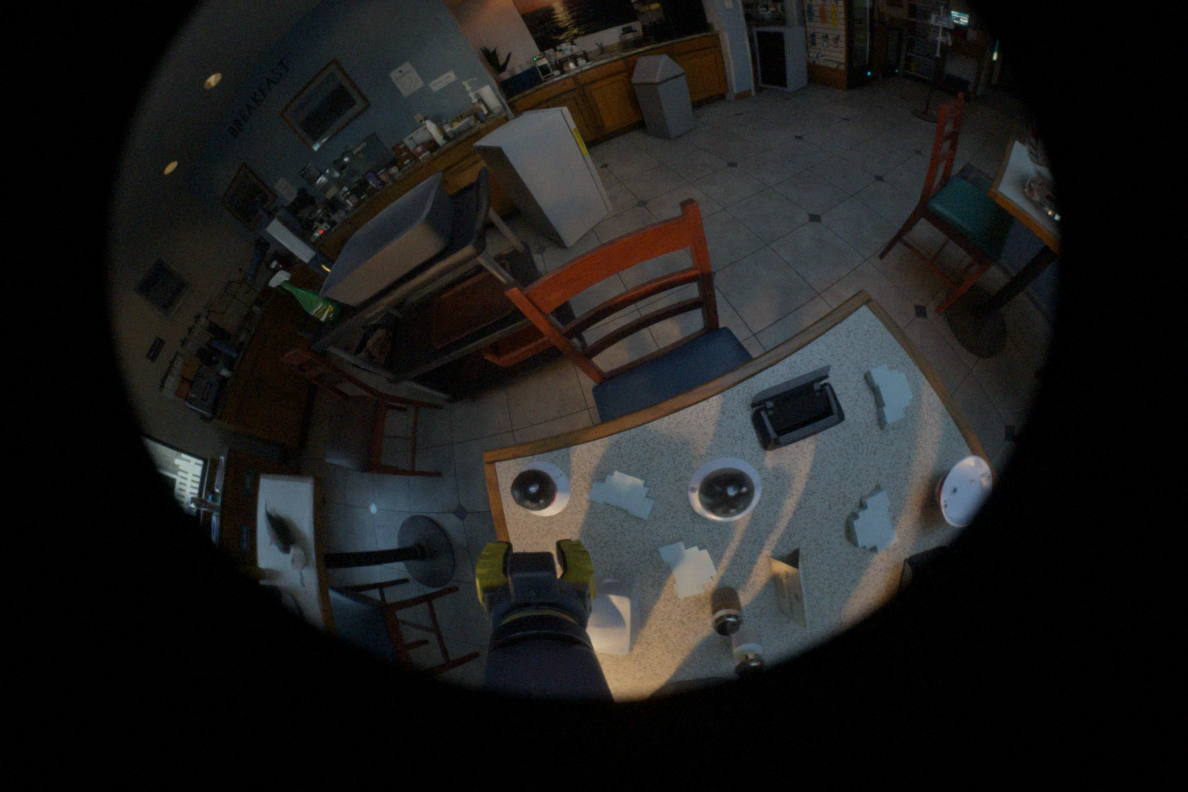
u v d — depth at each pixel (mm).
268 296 1834
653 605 151
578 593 72
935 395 169
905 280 787
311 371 873
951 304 574
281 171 1705
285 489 403
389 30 1334
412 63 1608
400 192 1833
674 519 241
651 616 138
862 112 1655
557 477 330
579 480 322
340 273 698
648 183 2001
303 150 1696
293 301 2042
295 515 327
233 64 682
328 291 565
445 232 681
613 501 273
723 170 1794
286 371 1611
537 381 1253
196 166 1090
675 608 140
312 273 2023
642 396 614
